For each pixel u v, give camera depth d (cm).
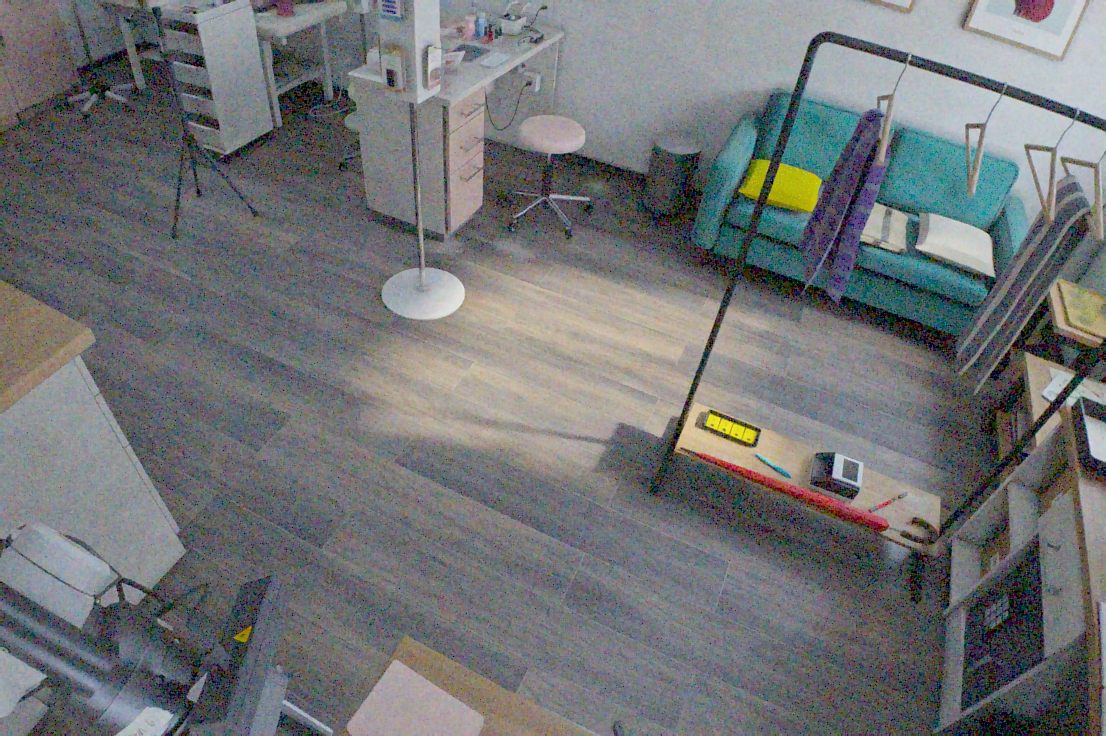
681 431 232.8
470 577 202.3
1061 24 243.5
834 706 180.9
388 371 262.3
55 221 320.5
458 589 199.2
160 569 190.9
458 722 83.7
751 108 332.7
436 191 307.8
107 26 416.6
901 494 213.7
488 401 255.0
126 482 166.7
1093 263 294.7
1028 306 144.8
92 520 159.6
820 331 301.9
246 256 309.0
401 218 329.3
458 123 287.4
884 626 199.5
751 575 209.9
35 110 405.2
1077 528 143.9
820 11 289.1
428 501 220.6
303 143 393.3
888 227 285.9
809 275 169.7
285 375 256.5
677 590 204.4
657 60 338.6
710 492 232.2
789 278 330.3
